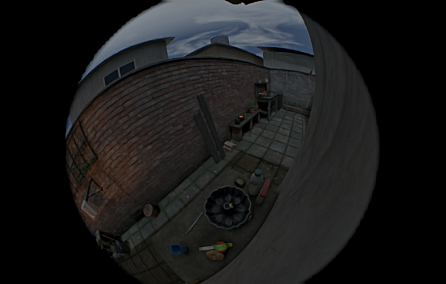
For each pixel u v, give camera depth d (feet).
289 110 11.853
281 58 9.913
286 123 9.214
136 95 2.331
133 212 3.097
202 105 4.795
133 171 3.073
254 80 8.209
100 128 1.443
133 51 2.689
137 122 2.773
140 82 2.217
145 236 2.640
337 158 0.213
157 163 4.028
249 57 11.991
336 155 0.227
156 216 3.774
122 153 2.530
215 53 7.838
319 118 0.586
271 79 11.459
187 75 3.600
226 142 7.518
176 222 1.546
